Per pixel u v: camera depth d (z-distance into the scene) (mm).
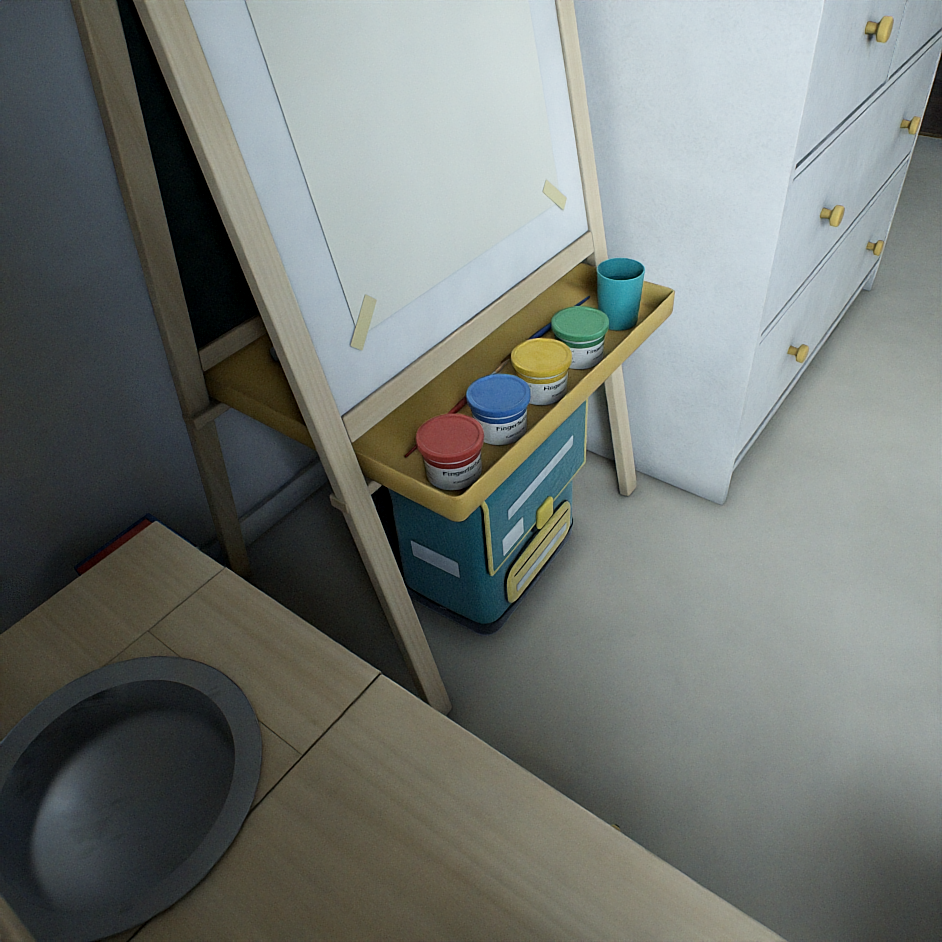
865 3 1020
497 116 952
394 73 812
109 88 710
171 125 791
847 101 1124
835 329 1852
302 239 771
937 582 1276
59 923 435
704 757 1079
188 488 1286
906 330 1831
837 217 1217
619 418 1369
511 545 1135
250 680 552
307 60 726
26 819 517
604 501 1468
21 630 598
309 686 546
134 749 575
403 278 889
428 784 487
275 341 778
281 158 731
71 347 1028
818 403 1647
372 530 935
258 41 685
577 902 429
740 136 1026
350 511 901
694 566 1337
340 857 456
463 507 841
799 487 1463
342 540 1436
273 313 756
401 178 852
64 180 939
